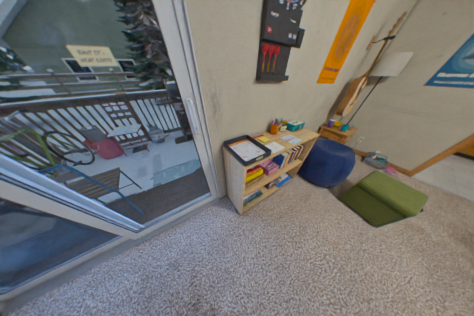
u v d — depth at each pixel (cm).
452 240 100.5
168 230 109.6
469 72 108.6
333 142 152.0
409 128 154.0
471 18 99.1
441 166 189.1
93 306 70.8
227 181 114.7
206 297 75.8
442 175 171.0
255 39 55.1
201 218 119.6
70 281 79.4
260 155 69.9
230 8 43.4
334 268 87.5
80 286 77.7
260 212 125.3
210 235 106.9
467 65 108.2
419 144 151.6
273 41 58.0
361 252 95.3
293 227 112.7
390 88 155.2
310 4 58.7
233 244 101.3
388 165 185.0
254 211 126.2
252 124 91.7
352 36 92.8
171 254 94.6
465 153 205.2
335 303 73.2
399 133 163.4
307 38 70.6
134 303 72.6
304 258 93.0
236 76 61.5
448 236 103.3
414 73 135.2
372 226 112.1
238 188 92.1
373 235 105.6
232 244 101.3
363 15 84.8
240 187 86.8
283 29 56.5
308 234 107.4
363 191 110.4
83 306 70.6
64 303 71.1
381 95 164.6
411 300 72.9
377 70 141.7
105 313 68.8
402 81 144.7
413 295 74.7
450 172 176.7
